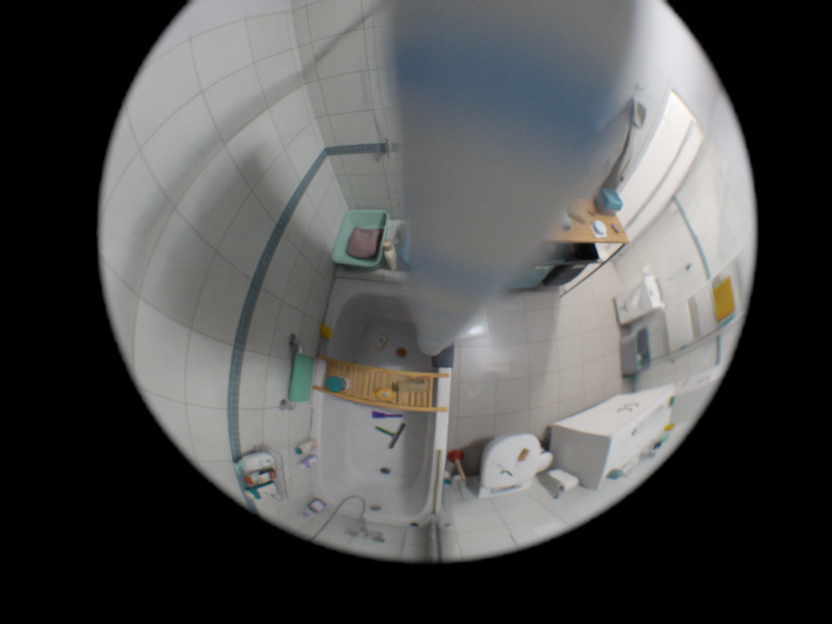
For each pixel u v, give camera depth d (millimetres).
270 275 643
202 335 272
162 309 149
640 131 654
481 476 575
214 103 275
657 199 1093
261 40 328
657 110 489
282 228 724
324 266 1100
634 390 877
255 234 565
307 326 876
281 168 680
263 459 203
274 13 294
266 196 612
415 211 95
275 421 436
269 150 588
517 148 54
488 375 1320
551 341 1433
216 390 239
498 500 369
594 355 1272
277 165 652
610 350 1257
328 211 1133
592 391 1057
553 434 803
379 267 1262
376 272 1254
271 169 620
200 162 291
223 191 401
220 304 376
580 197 60
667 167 893
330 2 387
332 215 1187
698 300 475
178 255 236
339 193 1263
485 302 155
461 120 54
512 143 54
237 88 340
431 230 101
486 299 148
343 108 828
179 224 241
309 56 586
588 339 1381
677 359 498
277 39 399
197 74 159
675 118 608
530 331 1511
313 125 855
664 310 901
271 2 238
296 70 597
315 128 879
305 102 740
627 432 287
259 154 539
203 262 328
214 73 220
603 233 895
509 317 1603
